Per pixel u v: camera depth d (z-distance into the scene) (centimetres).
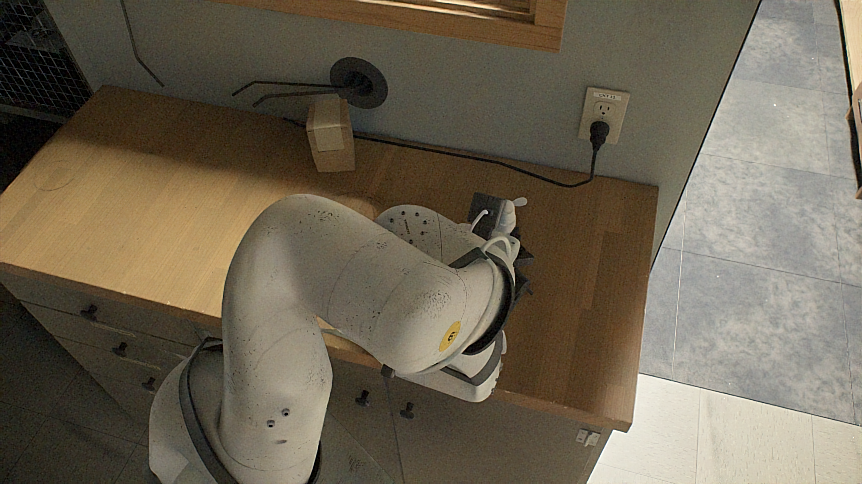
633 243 112.7
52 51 179.3
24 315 215.1
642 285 107.3
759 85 273.7
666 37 97.8
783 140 253.3
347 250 46.7
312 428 51.6
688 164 115.1
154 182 125.2
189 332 119.1
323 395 50.5
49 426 191.1
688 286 213.5
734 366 195.5
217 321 107.3
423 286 44.7
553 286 107.7
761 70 279.6
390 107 125.2
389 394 114.5
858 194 232.4
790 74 277.4
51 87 157.9
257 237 48.0
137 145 131.7
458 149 128.7
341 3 108.3
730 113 263.7
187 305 107.7
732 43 95.6
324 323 104.8
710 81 101.4
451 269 47.4
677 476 176.7
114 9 126.3
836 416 185.1
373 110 127.1
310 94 126.3
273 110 135.4
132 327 125.5
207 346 58.3
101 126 135.6
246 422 49.1
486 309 50.9
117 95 141.6
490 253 54.8
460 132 125.0
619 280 108.1
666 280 215.2
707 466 178.1
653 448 181.6
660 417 187.0
